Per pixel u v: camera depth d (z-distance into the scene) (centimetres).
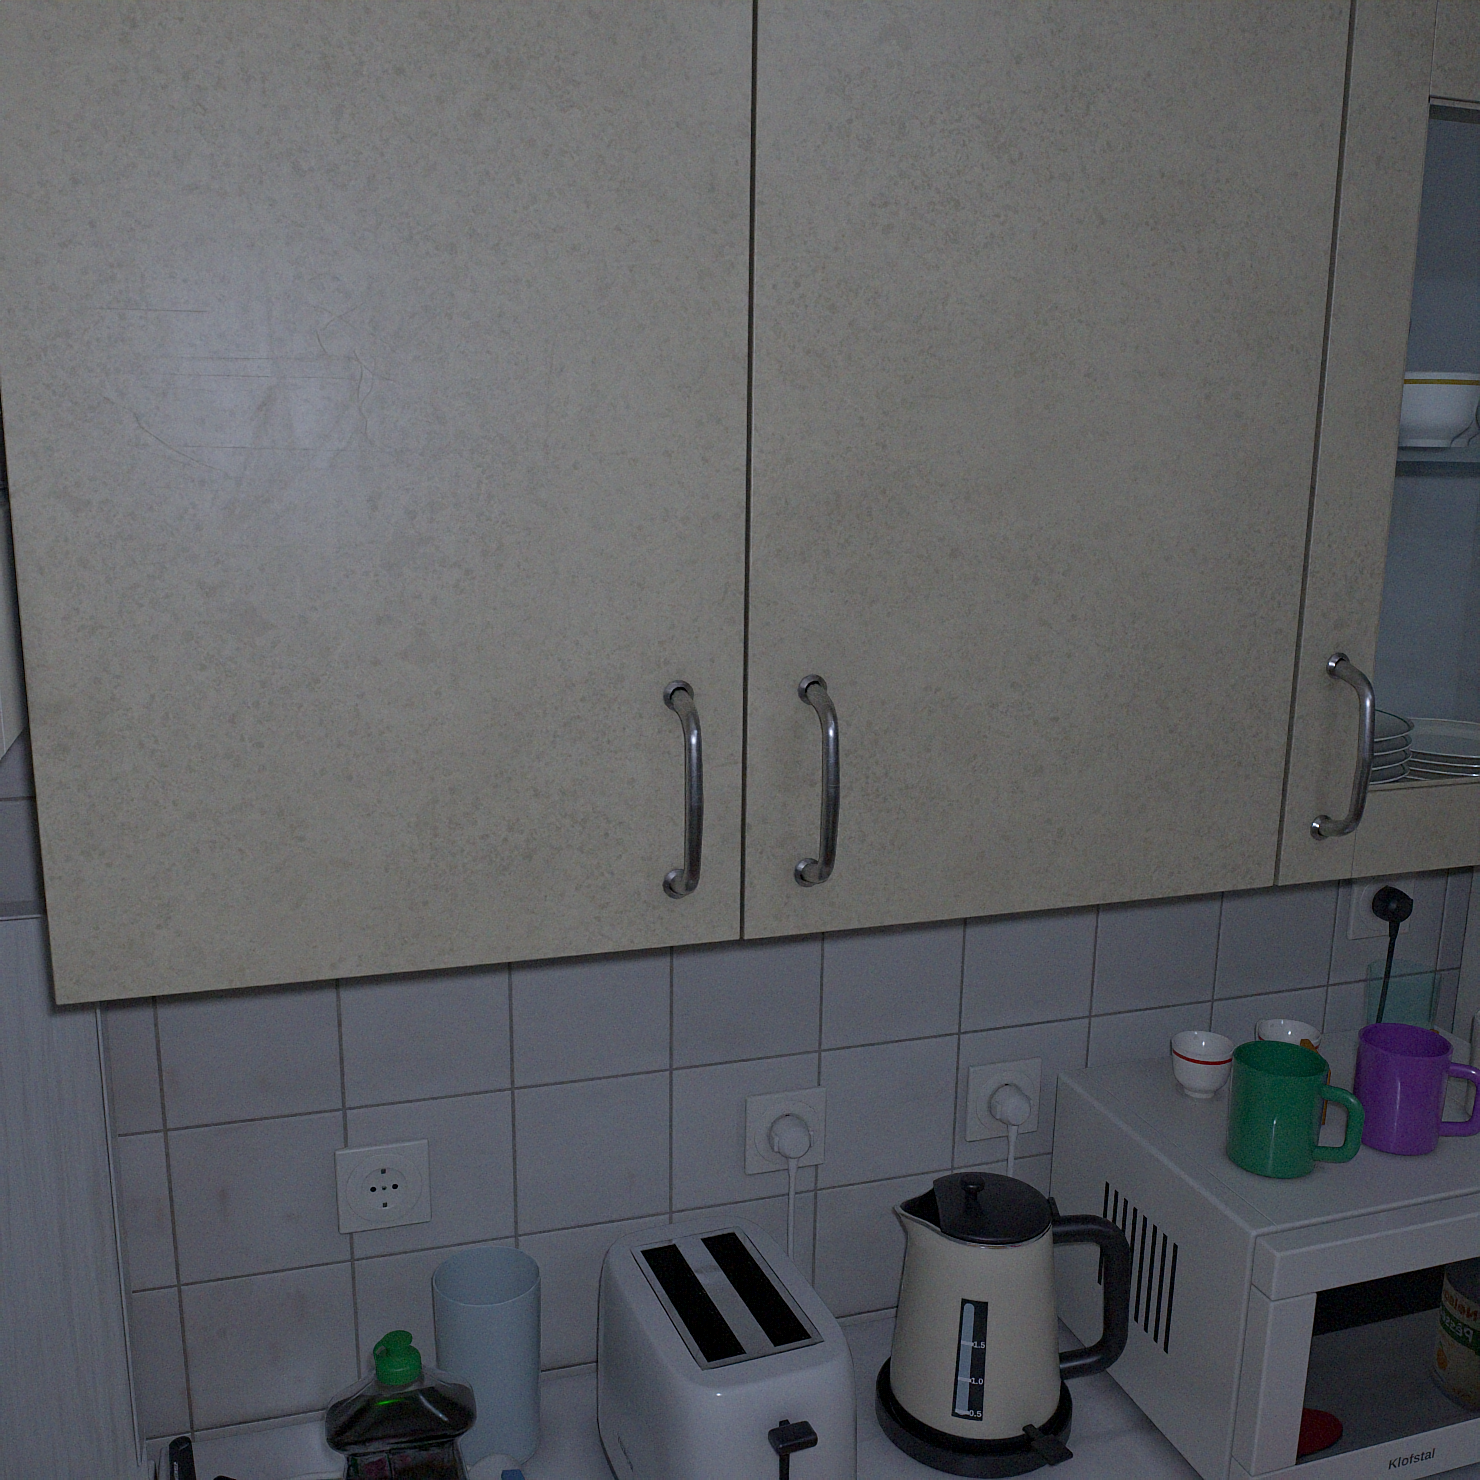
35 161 78.3
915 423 97.0
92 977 88.3
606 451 91.2
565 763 94.6
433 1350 137.1
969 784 104.0
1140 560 104.4
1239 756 110.6
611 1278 125.1
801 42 89.5
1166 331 101.3
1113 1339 132.6
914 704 101.3
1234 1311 120.0
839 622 98.3
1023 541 101.3
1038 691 104.1
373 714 90.2
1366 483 109.0
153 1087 123.9
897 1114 147.3
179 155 80.4
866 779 101.4
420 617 89.8
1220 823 111.3
